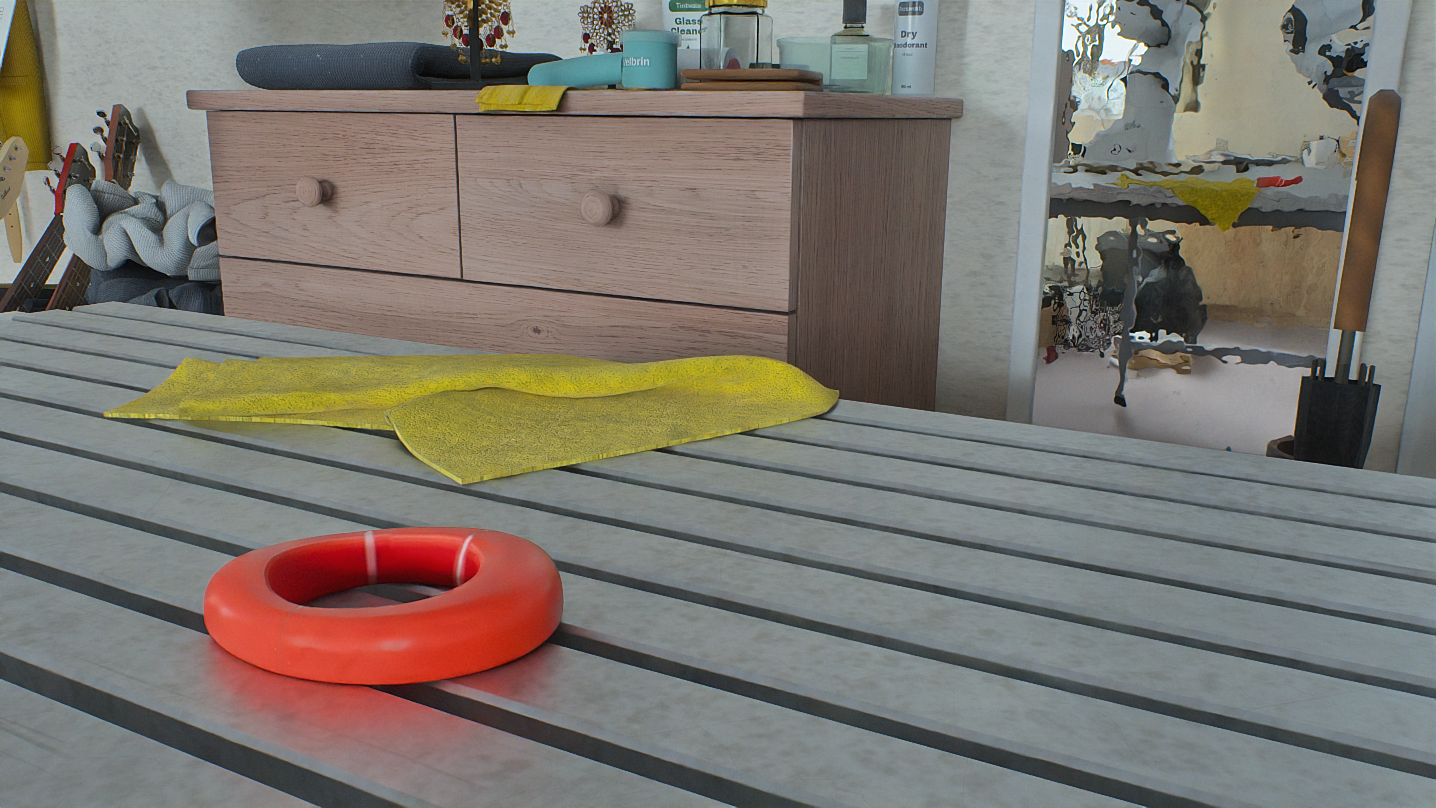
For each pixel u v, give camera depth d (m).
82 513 0.381
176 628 0.286
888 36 1.406
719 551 0.340
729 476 0.410
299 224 1.348
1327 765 0.231
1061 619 0.306
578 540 0.347
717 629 0.288
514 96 1.126
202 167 2.058
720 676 0.269
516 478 0.405
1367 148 0.898
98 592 0.318
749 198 1.057
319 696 0.253
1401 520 0.373
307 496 0.384
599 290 1.159
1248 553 0.343
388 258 1.290
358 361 0.580
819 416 0.498
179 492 0.386
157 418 0.477
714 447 0.445
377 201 1.281
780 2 1.464
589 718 0.245
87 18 2.127
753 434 0.471
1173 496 0.397
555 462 0.417
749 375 0.512
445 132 1.214
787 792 0.221
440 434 0.443
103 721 0.242
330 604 0.300
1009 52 1.340
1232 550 0.345
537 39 1.655
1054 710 0.251
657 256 1.118
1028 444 0.457
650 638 0.283
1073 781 0.232
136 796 0.216
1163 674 0.268
